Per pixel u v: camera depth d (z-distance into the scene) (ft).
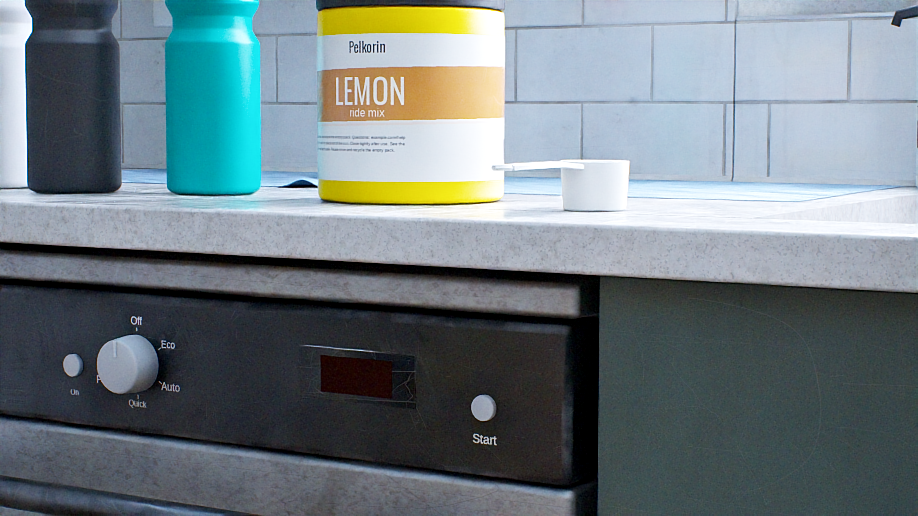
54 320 3.917
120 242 3.713
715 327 3.128
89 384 3.874
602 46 5.331
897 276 2.830
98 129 4.266
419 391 3.412
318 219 3.434
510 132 5.523
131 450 3.840
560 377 3.243
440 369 3.382
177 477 3.775
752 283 2.968
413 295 3.426
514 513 3.332
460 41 3.737
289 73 5.964
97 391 3.863
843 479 3.022
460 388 3.361
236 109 4.183
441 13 3.712
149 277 3.784
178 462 3.770
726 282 2.998
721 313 3.120
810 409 3.045
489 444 3.336
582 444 3.294
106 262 3.848
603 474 3.269
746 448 3.113
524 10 5.465
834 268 2.885
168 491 3.791
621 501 3.253
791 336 3.053
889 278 2.838
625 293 3.218
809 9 5.008
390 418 3.453
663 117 5.241
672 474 3.194
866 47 4.898
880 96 4.887
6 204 3.885
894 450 2.971
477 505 3.375
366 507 3.515
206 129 4.163
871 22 4.886
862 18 4.898
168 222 3.639
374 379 3.462
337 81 3.783
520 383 3.290
